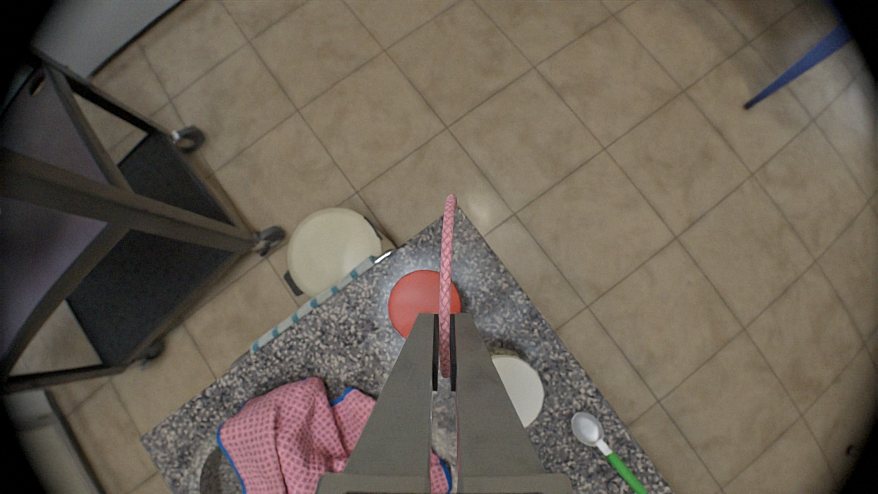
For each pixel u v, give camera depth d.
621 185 1.386
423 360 0.149
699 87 1.416
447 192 1.413
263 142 1.471
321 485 0.098
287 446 0.442
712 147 1.386
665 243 1.354
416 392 0.134
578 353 1.326
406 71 1.477
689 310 1.323
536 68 1.453
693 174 1.378
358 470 0.106
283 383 0.551
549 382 0.534
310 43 1.512
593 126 1.416
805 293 1.306
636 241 1.360
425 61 1.478
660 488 0.508
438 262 0.560
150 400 1.376
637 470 0.513
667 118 1.407
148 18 1.499
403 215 1.411
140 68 1.547
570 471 0.518
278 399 0.470
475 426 0.121
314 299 0.674
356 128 1.459
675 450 1.270
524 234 1.382
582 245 1.368
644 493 0.502
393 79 1.475
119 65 1.556
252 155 1.467
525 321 0.545
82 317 1.227
